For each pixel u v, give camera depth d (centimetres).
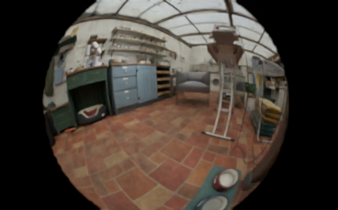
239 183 15.1
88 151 44.9
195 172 40.0
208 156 51.6
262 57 119.1
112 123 105.9
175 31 240.5
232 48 46.6
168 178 37.8
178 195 24.3
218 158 46.6
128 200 16.6
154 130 94.2
